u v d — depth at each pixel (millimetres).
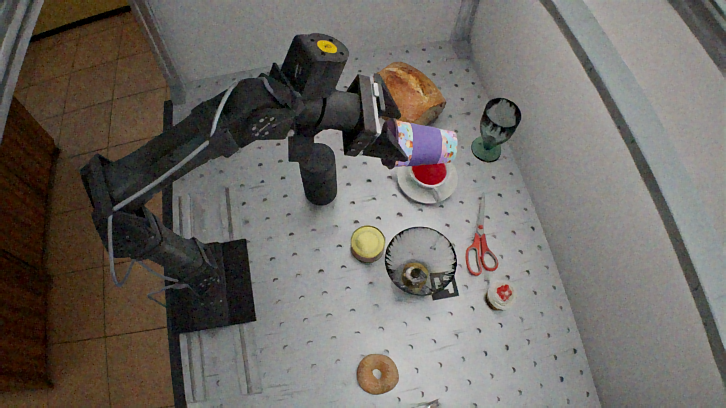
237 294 917
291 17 1103
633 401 731
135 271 1766
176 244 695
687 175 290
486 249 999
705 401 540
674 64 526
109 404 1525
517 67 998
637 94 322
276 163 1108
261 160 1112
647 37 565
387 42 1258
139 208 558
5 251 1439
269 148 1127
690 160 535
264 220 1041
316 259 1000
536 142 986
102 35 2394
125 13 2475
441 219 1043
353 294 966
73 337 1634
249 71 1241
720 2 415
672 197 282
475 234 1017
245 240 970
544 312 945
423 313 948
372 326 936
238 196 1061
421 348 915
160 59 1073
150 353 1621
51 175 1970
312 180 937
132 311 1692
